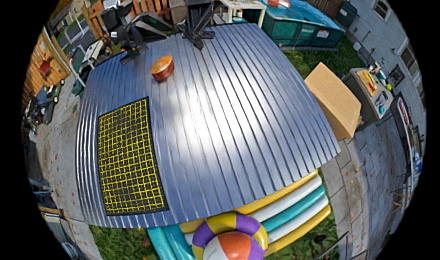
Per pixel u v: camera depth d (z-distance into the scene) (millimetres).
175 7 1656
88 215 302
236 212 992
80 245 553
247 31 754
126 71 602
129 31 266
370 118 651
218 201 404
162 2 1883
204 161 455
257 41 717
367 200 1028
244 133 487
